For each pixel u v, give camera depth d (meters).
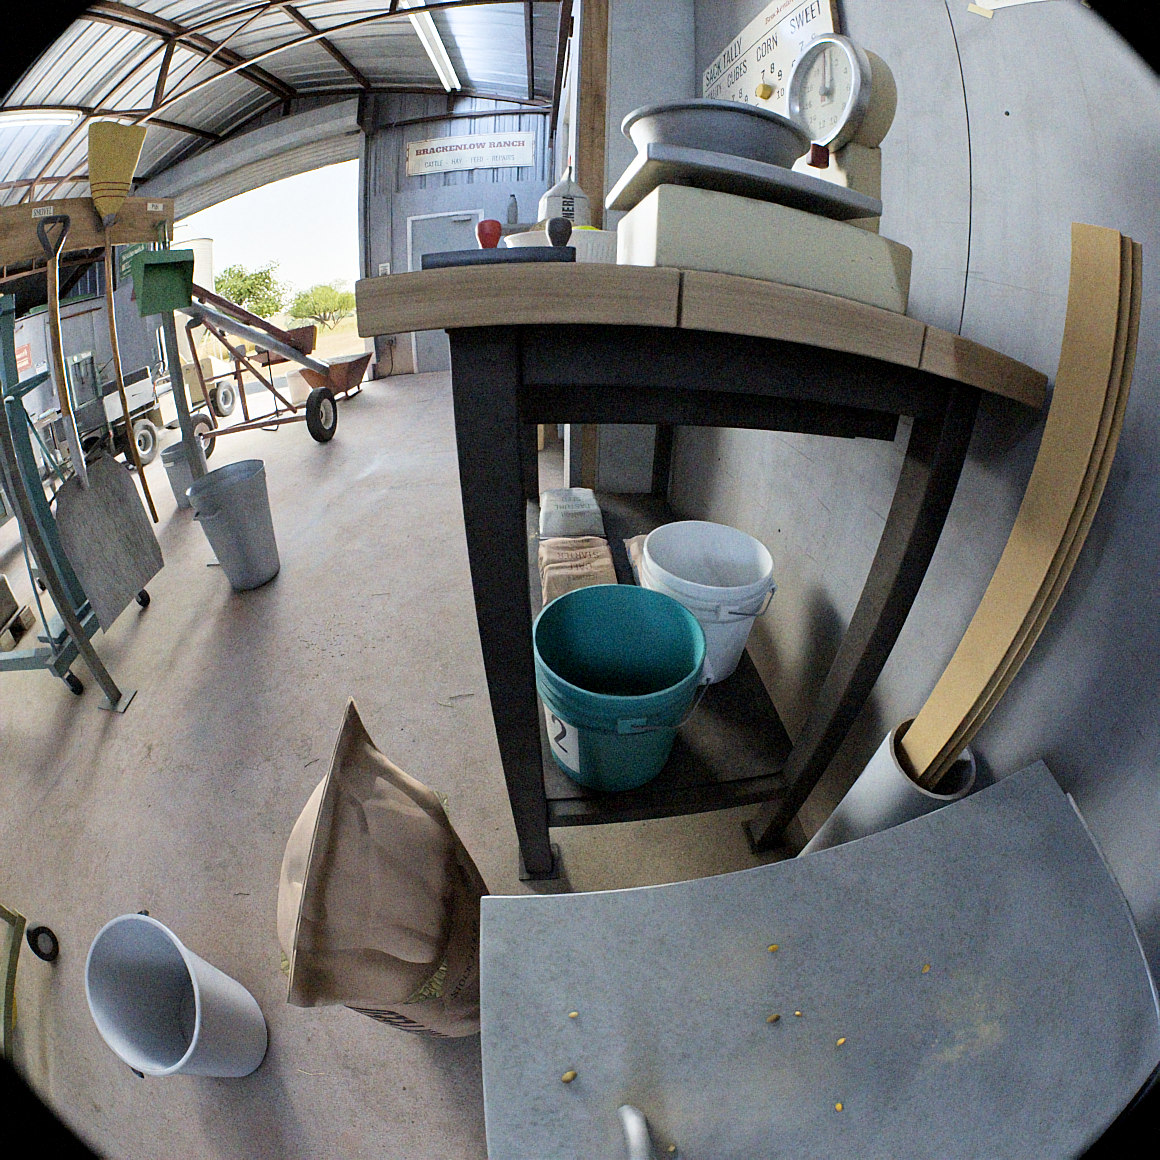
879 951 0.163
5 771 0.539
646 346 0.320
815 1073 0.114
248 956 0.513
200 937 0.505
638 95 0.989
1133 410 0.190
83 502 0.778
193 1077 0.242
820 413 0.446
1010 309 0.312
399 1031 0.476
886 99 0.206
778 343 0.323
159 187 2.783
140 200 0.664
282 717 1.018
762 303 0.253
